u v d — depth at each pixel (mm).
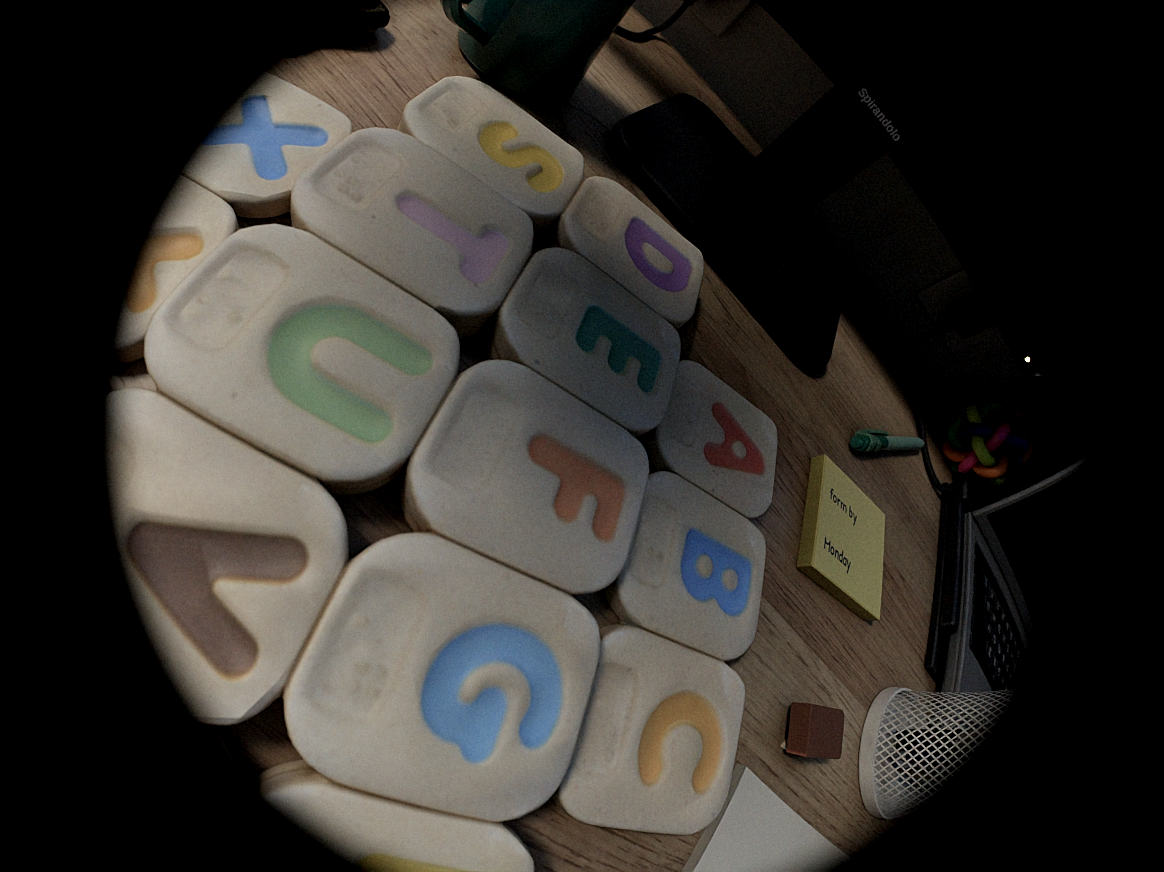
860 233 421
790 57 350
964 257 253
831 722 185
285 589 96
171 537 86
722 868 145
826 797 192
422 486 121
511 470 137
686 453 195
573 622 131
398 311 133
